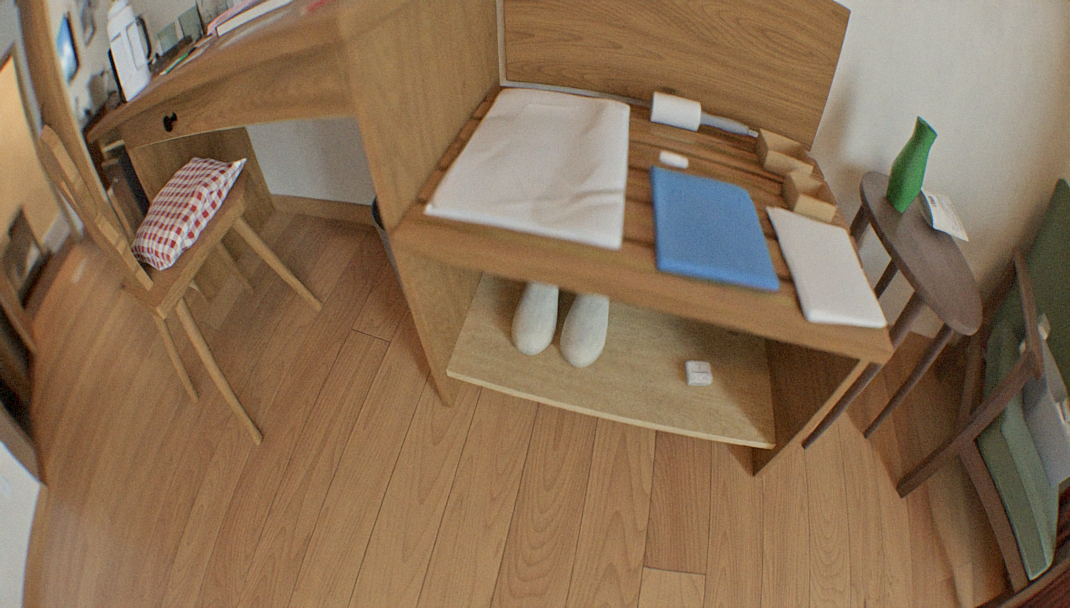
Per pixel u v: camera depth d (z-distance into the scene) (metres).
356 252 1.204
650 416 0.745
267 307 1.063
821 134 0.685
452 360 0.824
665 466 0.800
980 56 0.312
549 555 0.696
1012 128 0.323
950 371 0.860
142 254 0.521
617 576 0.666
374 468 0.790
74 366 0.806
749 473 0.773
